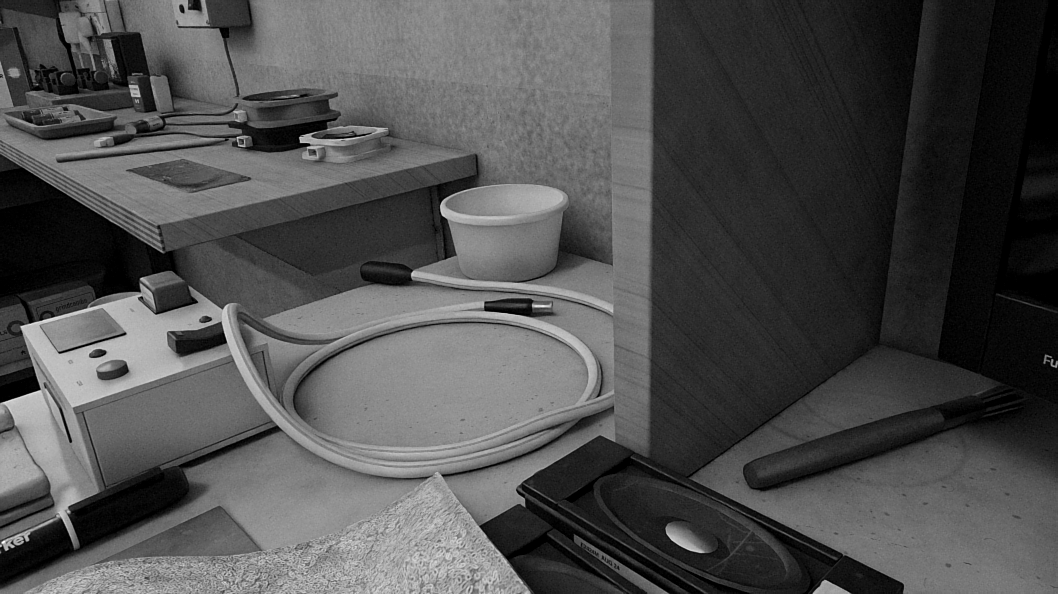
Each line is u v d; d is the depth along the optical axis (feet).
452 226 1.740
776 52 0.927
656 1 0.765
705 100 0.857
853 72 1.064
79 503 0.955
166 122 2.902
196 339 1.123
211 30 3.245
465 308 1.564
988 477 1.003
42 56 5.645
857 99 1.091
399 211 2.276
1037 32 0.769
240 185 1.912
